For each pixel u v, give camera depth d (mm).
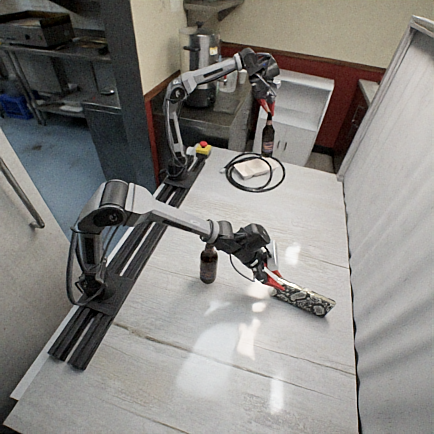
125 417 588
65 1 2392
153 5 1216
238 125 1717
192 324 760
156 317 767
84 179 2374
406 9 1908
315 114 2562
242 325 769
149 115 1471
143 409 602
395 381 533
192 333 742
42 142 2775
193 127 1484
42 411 580
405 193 689
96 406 598
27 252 786
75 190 2259
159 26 1321
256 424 597
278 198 1193
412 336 522
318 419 611
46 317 934
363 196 1010
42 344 941
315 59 2328
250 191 1202
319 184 1294
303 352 724
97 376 643
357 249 937
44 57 3031
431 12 1877
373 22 2023
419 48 801
